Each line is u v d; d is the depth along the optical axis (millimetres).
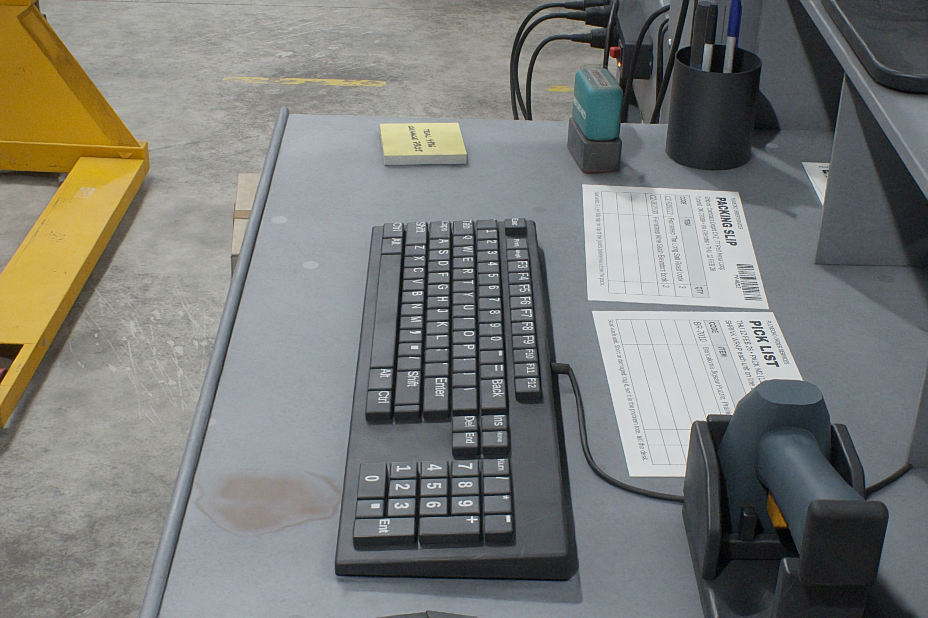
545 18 2074
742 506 858
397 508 894
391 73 4537
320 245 1238
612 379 1068
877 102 1049
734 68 1421
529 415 988
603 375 1073
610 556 895
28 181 3789
